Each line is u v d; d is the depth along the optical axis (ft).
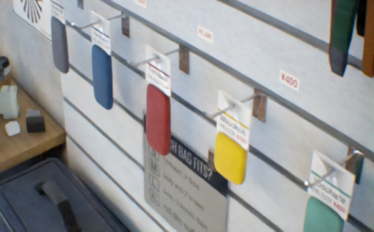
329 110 2.403
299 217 2.749
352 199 2.411
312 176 2.314
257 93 2.769
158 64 3.083
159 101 3.135
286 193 2.788
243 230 3.179
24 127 5.242
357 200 2.386
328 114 2.414
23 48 5.583
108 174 4.552
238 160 2.680
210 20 2.934
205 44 3.024
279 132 2.718
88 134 4.606
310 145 2.559
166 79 3.056
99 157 4.547
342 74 2.021
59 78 5.004
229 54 2.881
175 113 3.450
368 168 2.287
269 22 2.606
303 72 2.478
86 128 4.607
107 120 4.247
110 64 3.551
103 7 3.841
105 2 3.826
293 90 2.562
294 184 2.722
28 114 5.124
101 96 3.696
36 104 5.586
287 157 2.715
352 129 2.314
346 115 2.324
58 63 4.147
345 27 1.894
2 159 4.825
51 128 5.218
